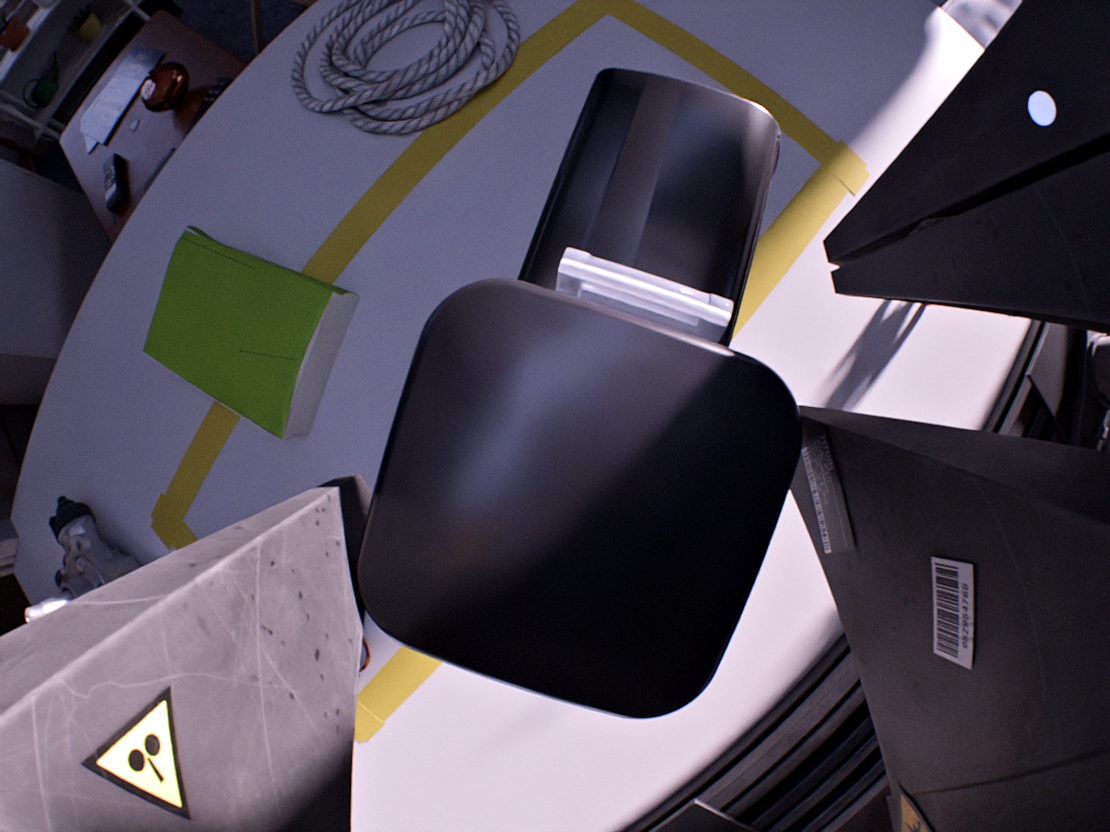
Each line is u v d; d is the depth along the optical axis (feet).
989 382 1.126
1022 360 1.085
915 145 0.191
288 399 1.036
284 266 1.171
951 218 0.184
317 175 1.167
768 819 1.017
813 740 1.014
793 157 1.138
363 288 1.165
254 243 1.173
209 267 1.036
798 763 1.015
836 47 1.129
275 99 1.170
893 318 1.134
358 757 1.176
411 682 1.169
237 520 1.178
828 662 1.100
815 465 0.257
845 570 0.229
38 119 3.056
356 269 1.166
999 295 0.166
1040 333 1.066
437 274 1.161
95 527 1.125
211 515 1.181
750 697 1.149
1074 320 0.197
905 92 1.124
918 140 0.187
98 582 0.977
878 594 0.195
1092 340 0.923
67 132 2.349
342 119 1.165
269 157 1.171
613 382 0.258
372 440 1.167
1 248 1.857
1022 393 1.019
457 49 1.132
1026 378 1.030
